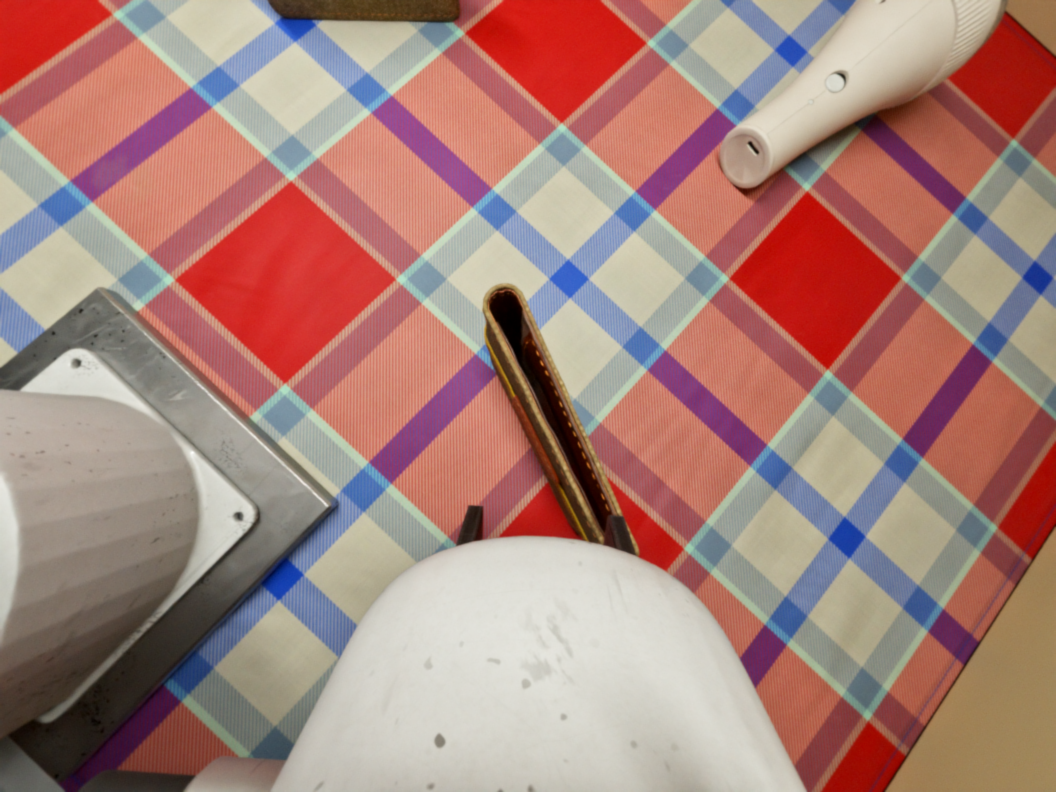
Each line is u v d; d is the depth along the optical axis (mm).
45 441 133
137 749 184
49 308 201
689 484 221
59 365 184
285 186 218
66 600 128
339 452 206
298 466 200
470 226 225
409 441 210
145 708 186
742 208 242
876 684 218
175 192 213
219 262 211
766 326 235
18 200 205
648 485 219
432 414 212
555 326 224
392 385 212
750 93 251
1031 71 273
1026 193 262
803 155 250
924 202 254
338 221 219
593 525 125
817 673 216
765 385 231
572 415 129
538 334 130
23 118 210
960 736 205
